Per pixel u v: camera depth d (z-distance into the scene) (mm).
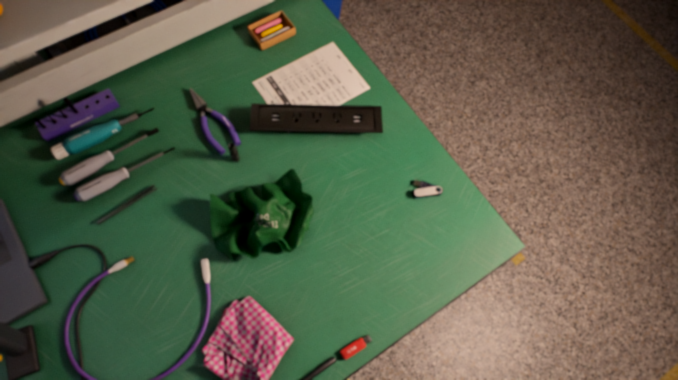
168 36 994
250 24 1087
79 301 829
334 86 1033
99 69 957
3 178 909
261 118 958
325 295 858
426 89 2009
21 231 871
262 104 969
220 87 1016
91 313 822
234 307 824
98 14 560
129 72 1018
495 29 2160
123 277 849
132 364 794
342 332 834
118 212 894
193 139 964
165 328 820
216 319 831
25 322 810
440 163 975
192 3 974
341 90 1030
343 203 929
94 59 930
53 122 934
